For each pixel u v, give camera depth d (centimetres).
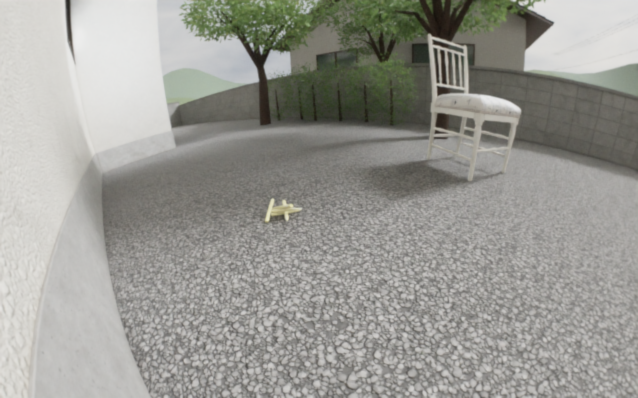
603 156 162.6
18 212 13.7
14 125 15.6
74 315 17.2
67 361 10.4
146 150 219.8
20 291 9.4
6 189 11.9
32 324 8.9
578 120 174.9
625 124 126.4
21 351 5.9
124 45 156.5
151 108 211.1
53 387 6.6
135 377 22.4
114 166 189.6
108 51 144.6
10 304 7.2
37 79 26.9
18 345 6.0
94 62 136.7
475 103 85.9
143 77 189.8
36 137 24.6
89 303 24.1
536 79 195.3
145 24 165.1
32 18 19.6
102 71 147.7
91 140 160.3
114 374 17.3
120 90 172.4
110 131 176.7
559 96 182.4
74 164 58.1
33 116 23.9
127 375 20.5
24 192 16.4
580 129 176.8
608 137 150.1
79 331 16.1
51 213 24.8
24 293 9.9
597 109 150.2
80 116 112.8
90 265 34.7
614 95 125.9
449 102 104.3
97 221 65.1
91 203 66.3
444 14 147.3
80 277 25.9
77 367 11.3
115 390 14.8
